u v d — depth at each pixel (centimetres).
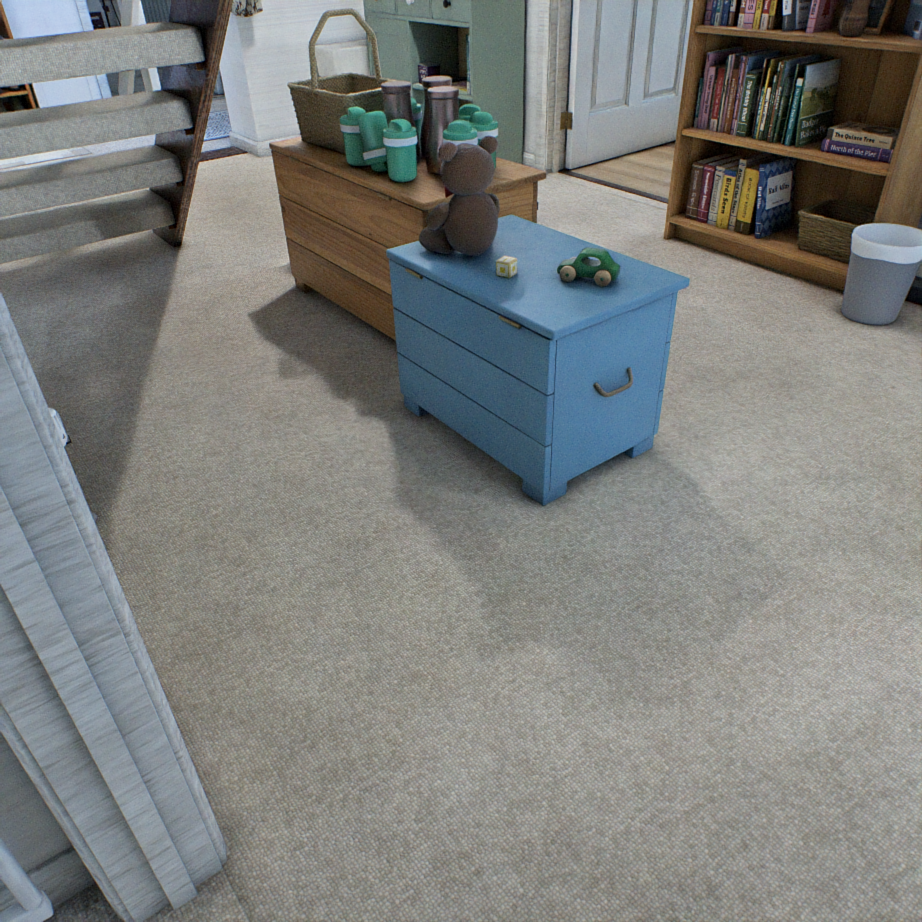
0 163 425.0
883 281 219.7
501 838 105.4
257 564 152.1
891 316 227.1
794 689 123.8
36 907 89.0
